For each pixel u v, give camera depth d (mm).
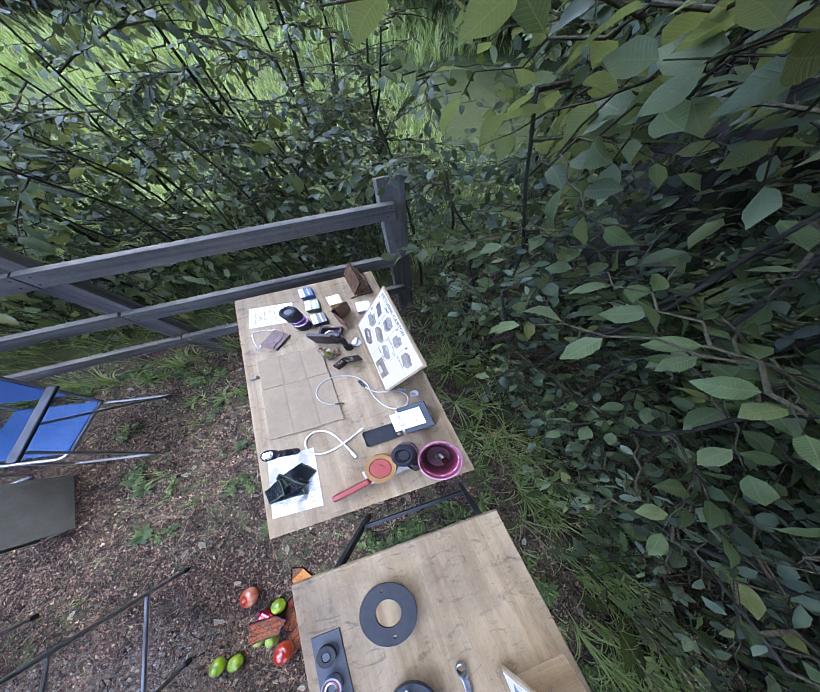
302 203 1376
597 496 1211
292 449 837
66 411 1322
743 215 480
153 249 955
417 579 712
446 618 673
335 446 885
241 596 1197
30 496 1306
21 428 1268
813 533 500
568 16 507
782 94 434
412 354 783
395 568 724
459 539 754
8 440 1231
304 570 1275
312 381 996
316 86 4251
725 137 797
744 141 523
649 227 976
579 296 779
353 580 712
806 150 459
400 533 1306
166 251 977
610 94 442
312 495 814
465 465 851
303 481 810
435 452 863
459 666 623
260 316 1161
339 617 676
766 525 564
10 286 928
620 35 528
